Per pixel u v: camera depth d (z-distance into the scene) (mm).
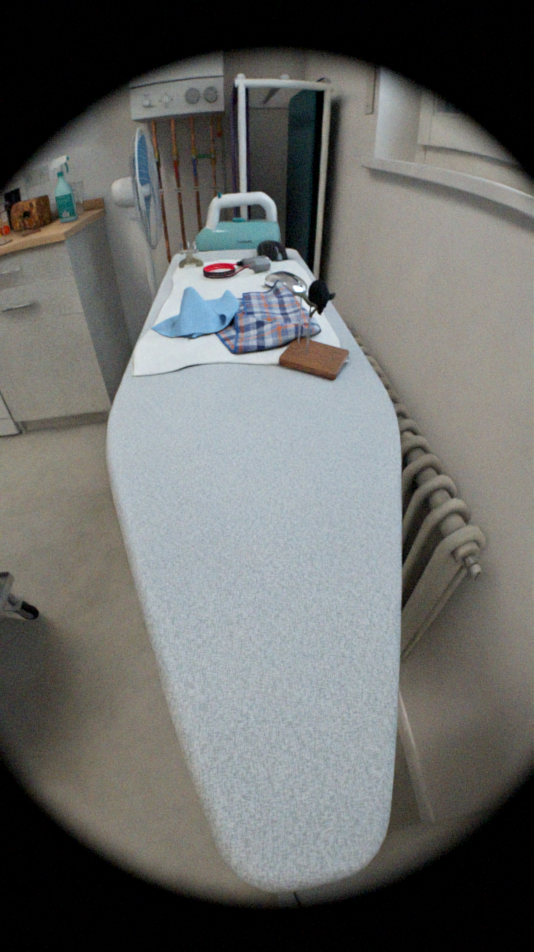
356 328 1110
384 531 280
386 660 211
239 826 153
